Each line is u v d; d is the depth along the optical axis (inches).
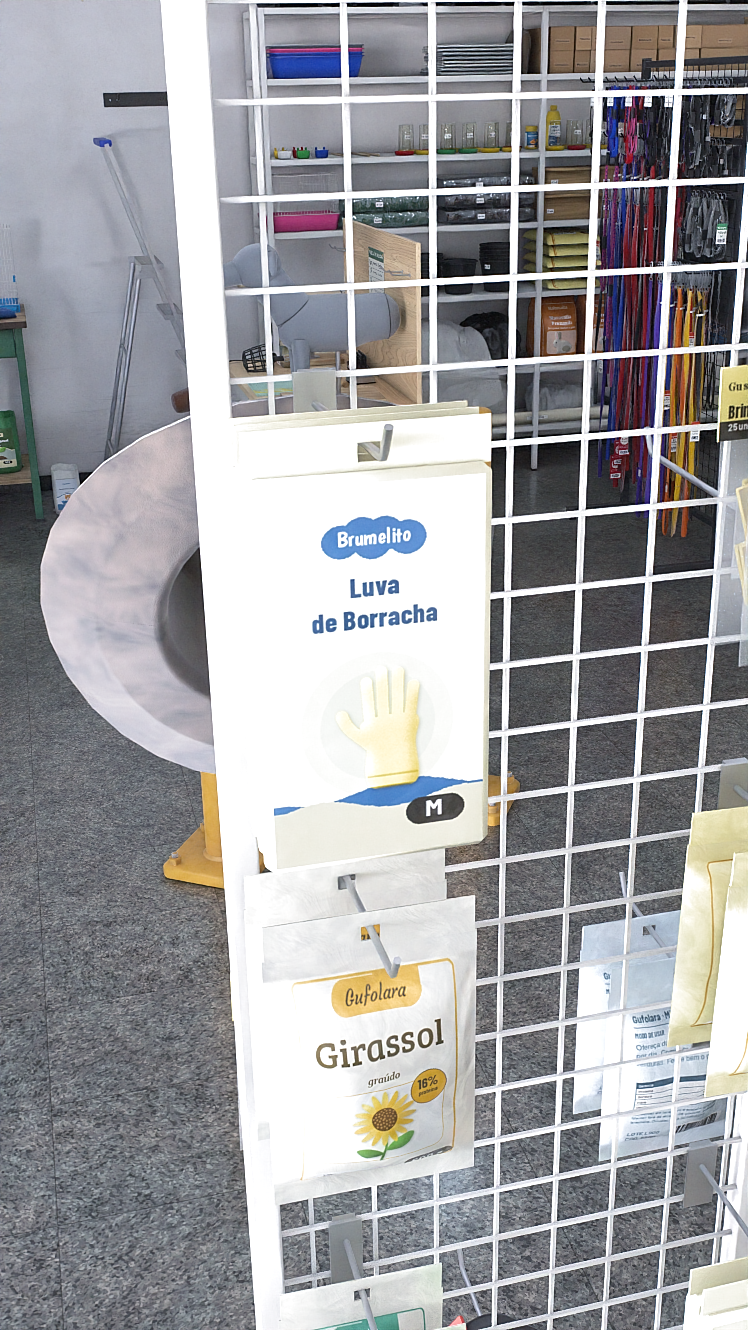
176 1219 93.53
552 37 244.61
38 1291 88.12
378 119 257.17
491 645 188.47
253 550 27.40
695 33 250.57
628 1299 46.17
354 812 30.10
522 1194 95.01
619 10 244.60
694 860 37.21
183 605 42.23
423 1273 40.41
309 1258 90.17
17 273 251.49
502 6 239.46
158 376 264.63
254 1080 36.64
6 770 156.40
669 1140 44.21
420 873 35.54
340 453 27.32
